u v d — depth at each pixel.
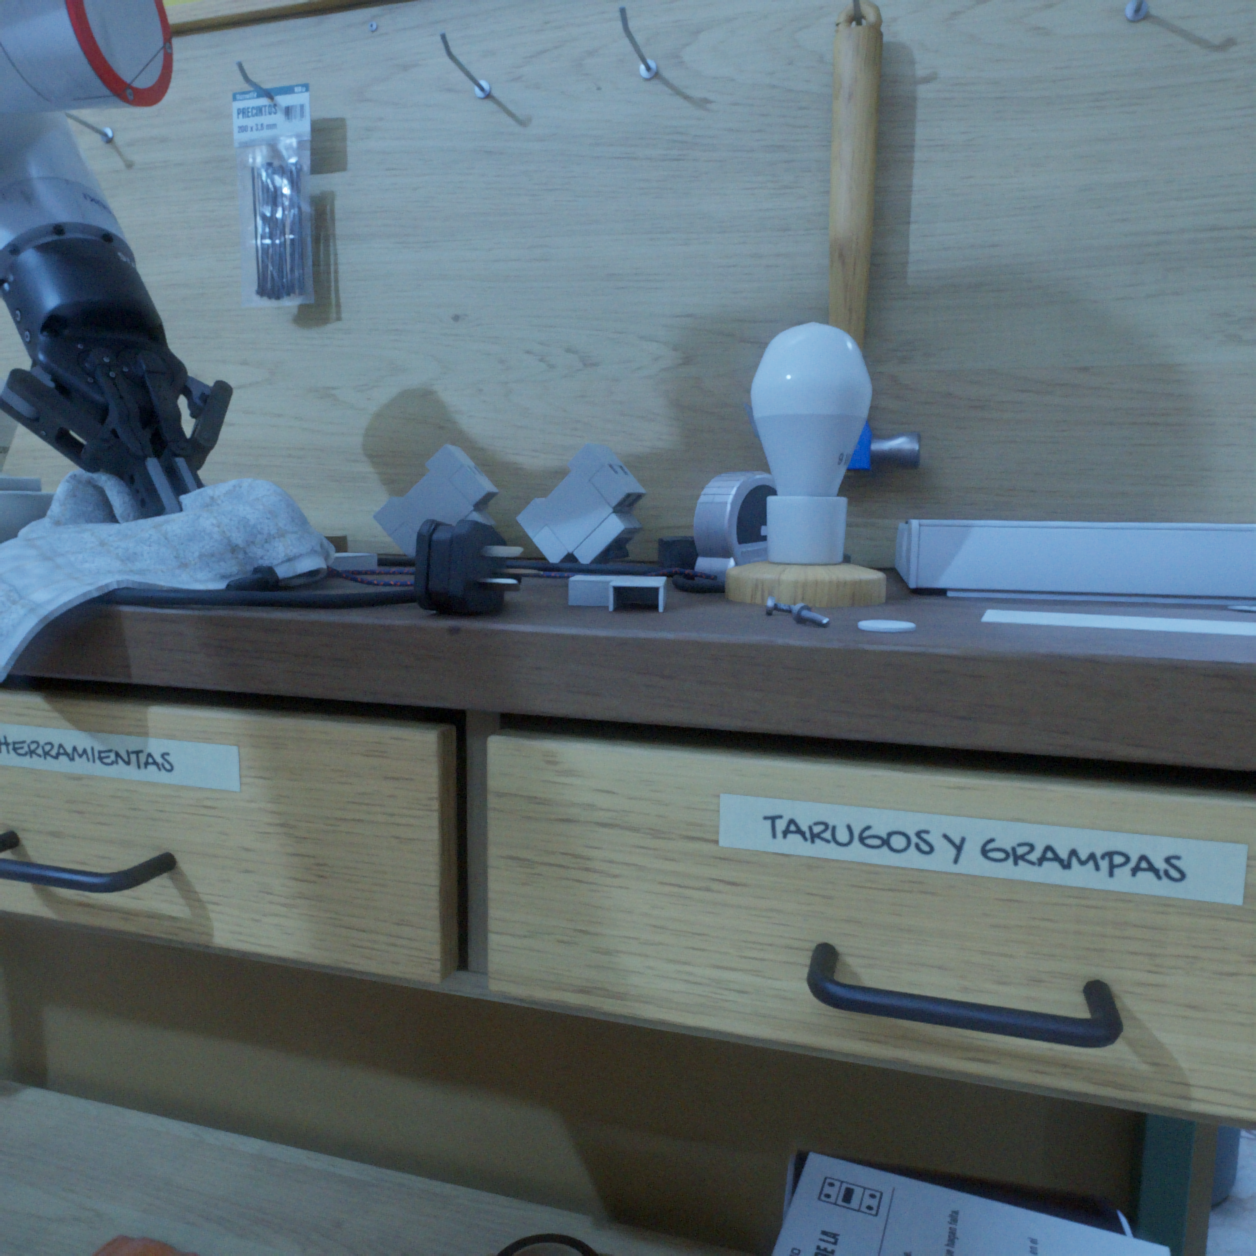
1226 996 0.316
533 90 0.779
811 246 0.732
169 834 0.434
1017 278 0.694
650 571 0.641
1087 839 0.322
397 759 0.395
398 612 0.405
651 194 0.762
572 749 0.373
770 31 0.722
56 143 0.579
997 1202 0.601
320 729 0.404
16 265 0.546
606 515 0.706
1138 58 0.657
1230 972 0.315
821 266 0.731
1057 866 0.326
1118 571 0.498
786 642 0.340
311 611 0.405
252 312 0.877
